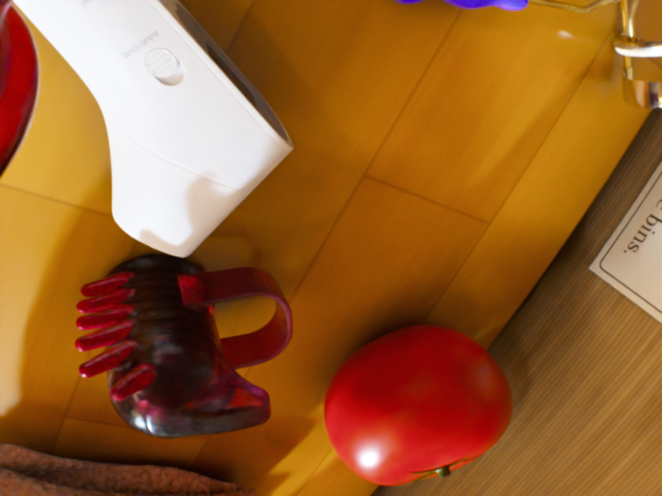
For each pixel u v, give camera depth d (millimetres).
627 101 179
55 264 166
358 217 191
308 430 235
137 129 123
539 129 195
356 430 180
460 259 213
